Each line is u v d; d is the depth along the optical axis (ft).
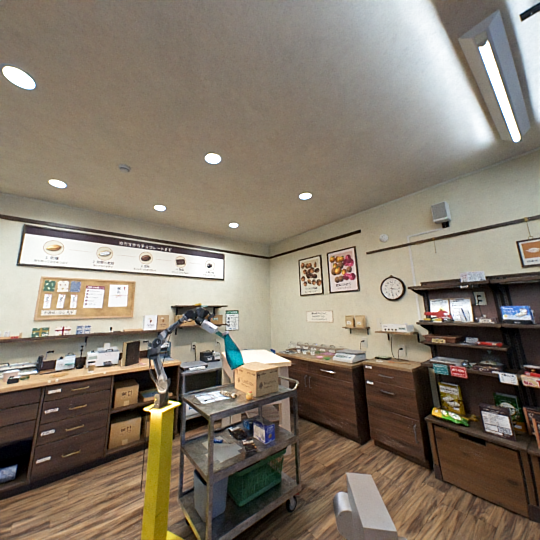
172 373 9.777
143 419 8.934
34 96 4.892
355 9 3.578
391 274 9.535
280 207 10.247
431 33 3.919
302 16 3.637
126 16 3.613
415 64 4.384
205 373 12.011
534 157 6.828
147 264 11.130
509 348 6.424
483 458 6.075
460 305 7.628
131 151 6.518
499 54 4.141
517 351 6.632
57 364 8.220
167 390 5.112
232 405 5.241
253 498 5.345
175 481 6.765
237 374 6.446
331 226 12.113
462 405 7.245
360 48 4.089
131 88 4.717
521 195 6.937
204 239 13.205
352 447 8.225
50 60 4.219
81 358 9.122
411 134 6.098
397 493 6.213
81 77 4.505
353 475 3.928
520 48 4.190
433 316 8.091
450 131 6.040
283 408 8.043
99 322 9.688
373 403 8.321
